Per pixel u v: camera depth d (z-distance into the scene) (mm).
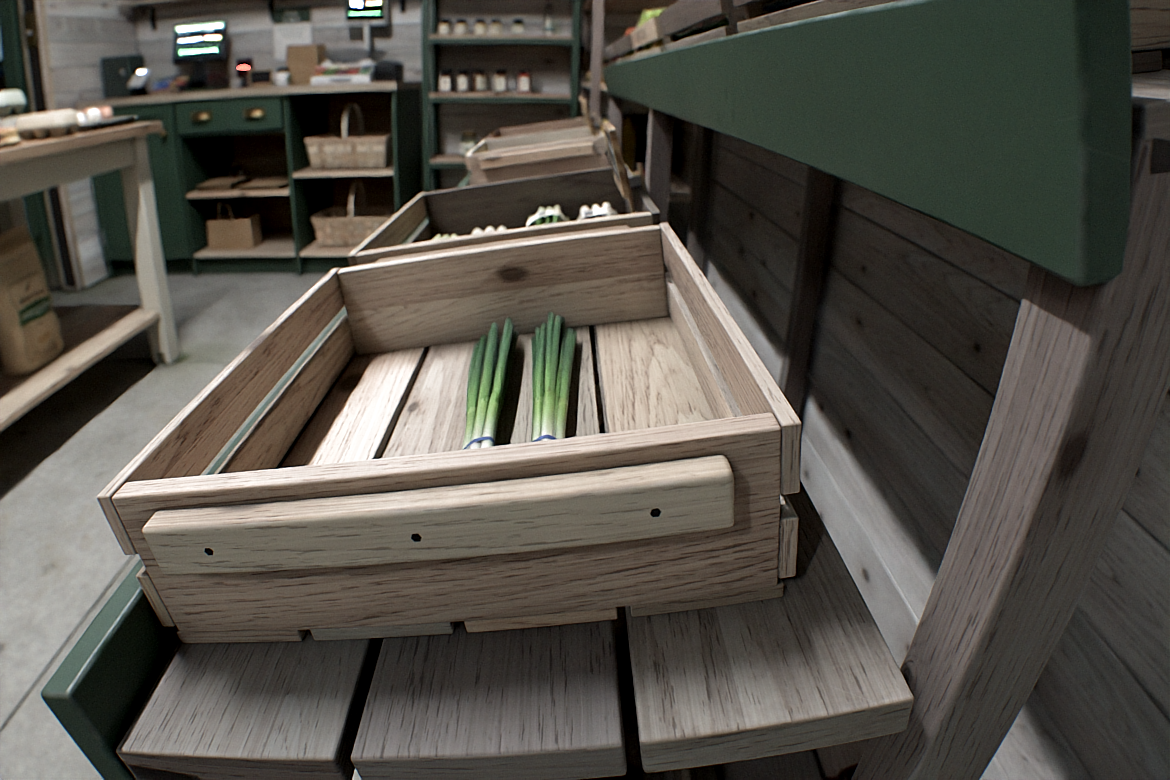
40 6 2440
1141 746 466
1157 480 489
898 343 996
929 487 888
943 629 246
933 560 862
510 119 3471
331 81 2840
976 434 780
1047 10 149
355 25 3144
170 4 3119
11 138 1362
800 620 280
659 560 282
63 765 829
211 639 303
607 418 457
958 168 219
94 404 1903
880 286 1058
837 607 283
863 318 1123
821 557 314
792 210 1488
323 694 272
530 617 295
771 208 1643
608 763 240
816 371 1341
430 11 3196
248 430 443
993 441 223
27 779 795
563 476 260
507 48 3325
